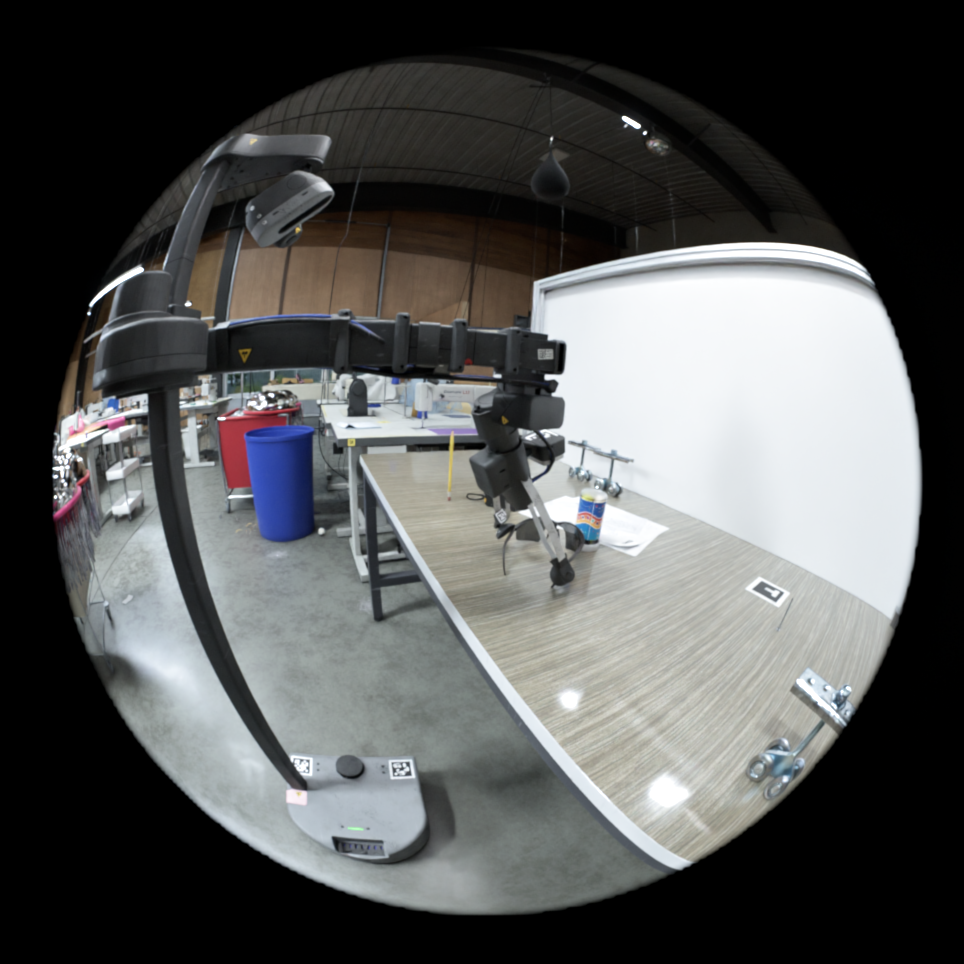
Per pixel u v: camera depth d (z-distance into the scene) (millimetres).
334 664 1164
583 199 7942
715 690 305
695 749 231
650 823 159
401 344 296
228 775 533
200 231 241
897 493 313
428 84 2582
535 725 298
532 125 4192
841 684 219
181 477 325
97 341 3866
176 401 301
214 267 5510
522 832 588
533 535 690
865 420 402
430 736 919
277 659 1111
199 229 236
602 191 7212
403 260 7736
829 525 512
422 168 5581
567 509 883
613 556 648
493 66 1738
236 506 2456
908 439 256
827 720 109
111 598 974
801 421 572
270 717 839
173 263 225
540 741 289
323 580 1708
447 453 1405
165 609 1136
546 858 488
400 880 372
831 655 291
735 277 653
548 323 1403
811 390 534
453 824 609
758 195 4442
